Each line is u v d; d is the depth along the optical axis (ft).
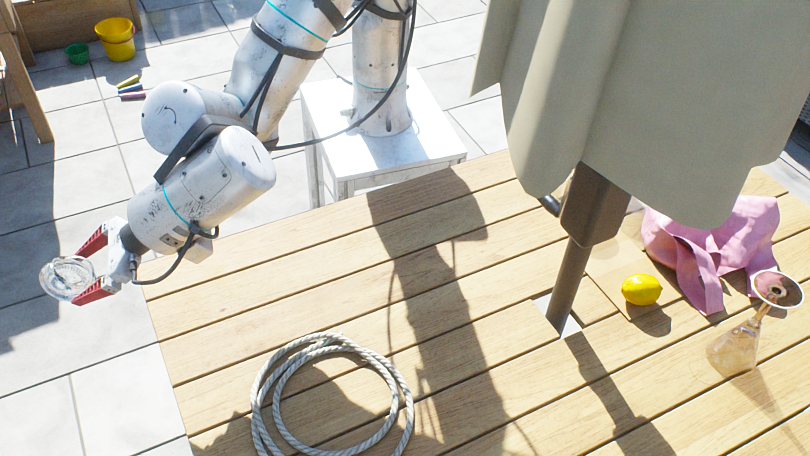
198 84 9.368
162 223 2.947
